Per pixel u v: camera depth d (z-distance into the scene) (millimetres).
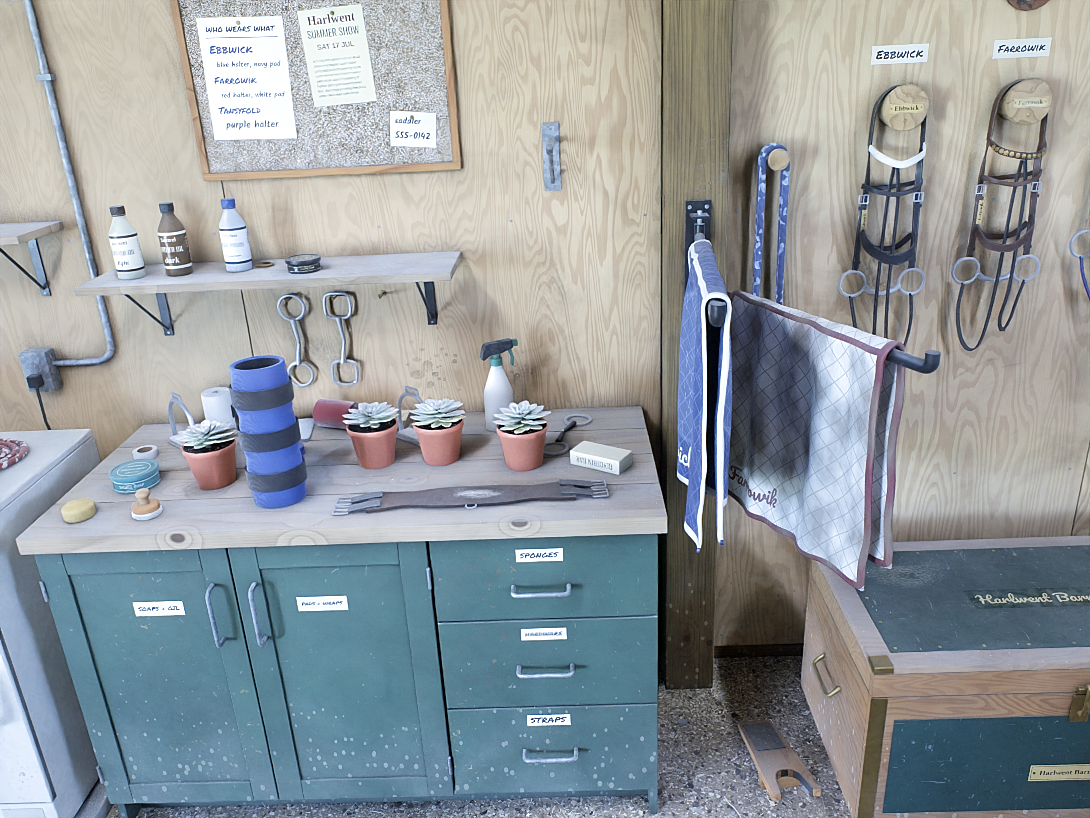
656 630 1941
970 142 2119
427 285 2265
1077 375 2338
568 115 2108
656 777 2099
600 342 2321
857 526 1727
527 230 2213
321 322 2310
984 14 2014
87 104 2113
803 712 2486
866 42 2039
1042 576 2155
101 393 2394
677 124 1996
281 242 2232
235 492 2006
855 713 2018
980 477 2454
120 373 2372
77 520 1899
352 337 2325
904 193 2095
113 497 2011
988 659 1881
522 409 2017
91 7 2033
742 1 2010
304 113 2107
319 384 2376
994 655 1893
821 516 1809
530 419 2083
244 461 2162
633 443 2154
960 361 2327
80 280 2276
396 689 2015
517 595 1867
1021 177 2148
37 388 2324
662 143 2131
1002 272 2237
